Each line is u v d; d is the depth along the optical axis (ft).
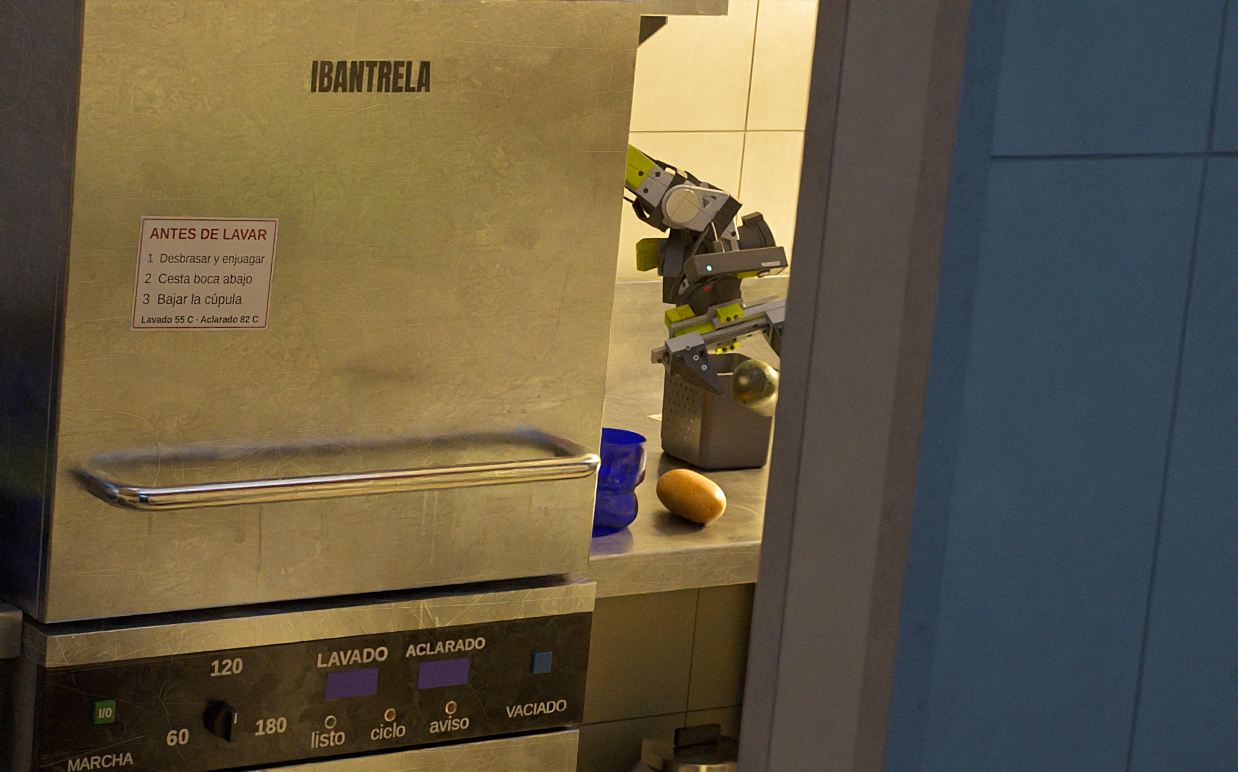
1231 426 6.428
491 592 12.049
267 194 11.230
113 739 11.306
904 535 6.038
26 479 11.168
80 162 10.825
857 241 6.111
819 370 6.213
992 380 6.063
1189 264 6.276
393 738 11.940
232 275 11.221
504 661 12.138
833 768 6.231
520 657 12.174
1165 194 6.203
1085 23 6.002
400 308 11.617
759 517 13.349
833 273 6.169
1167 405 6.322
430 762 12.052
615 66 11.898
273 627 11.562
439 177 11.591
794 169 15.596
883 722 6.106
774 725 6.364
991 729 6.248
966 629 6.158
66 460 11.027
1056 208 6.060
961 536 6.102
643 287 15.154
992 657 6.210
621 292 15.093
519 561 12.129
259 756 11.644
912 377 6.002
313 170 11.309
